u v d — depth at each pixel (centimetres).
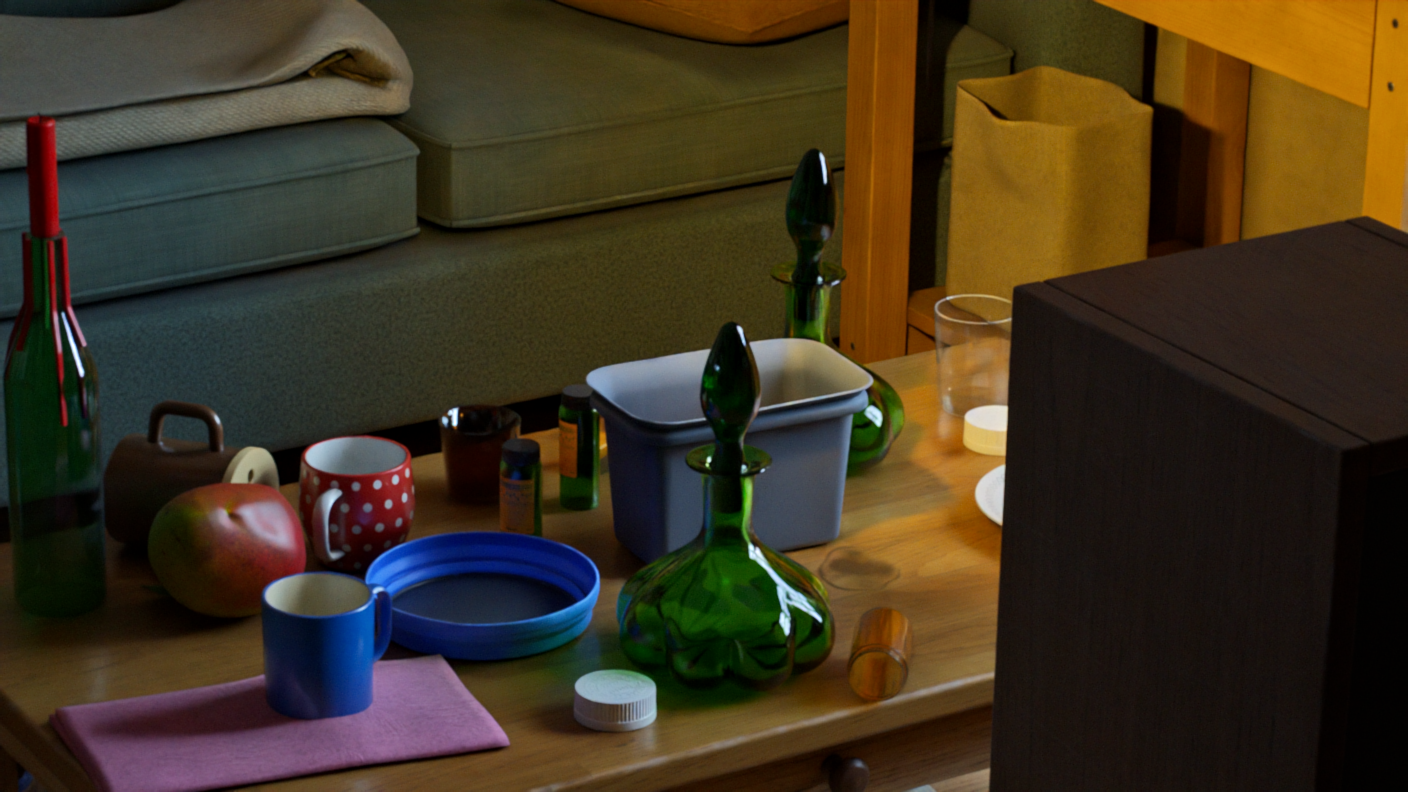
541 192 442.5
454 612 313.0
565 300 447.1
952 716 310.9
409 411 440.9
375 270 434.5
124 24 452.9
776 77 456.3
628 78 451.8
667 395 327.0
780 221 459.3
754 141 455.4
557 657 307.0
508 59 457.0
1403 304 181.3
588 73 453.1
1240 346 175.9
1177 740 178.1
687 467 318.3
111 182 416.9
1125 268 185.2
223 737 290.6
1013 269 443.5
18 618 311.7
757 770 302.3
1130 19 474.7
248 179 422.7
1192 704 176.7
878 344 454.3
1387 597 169.2
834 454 324.2
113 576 319.6
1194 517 174.2
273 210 425.3
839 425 323.1
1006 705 189.3
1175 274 184.6
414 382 440.0
